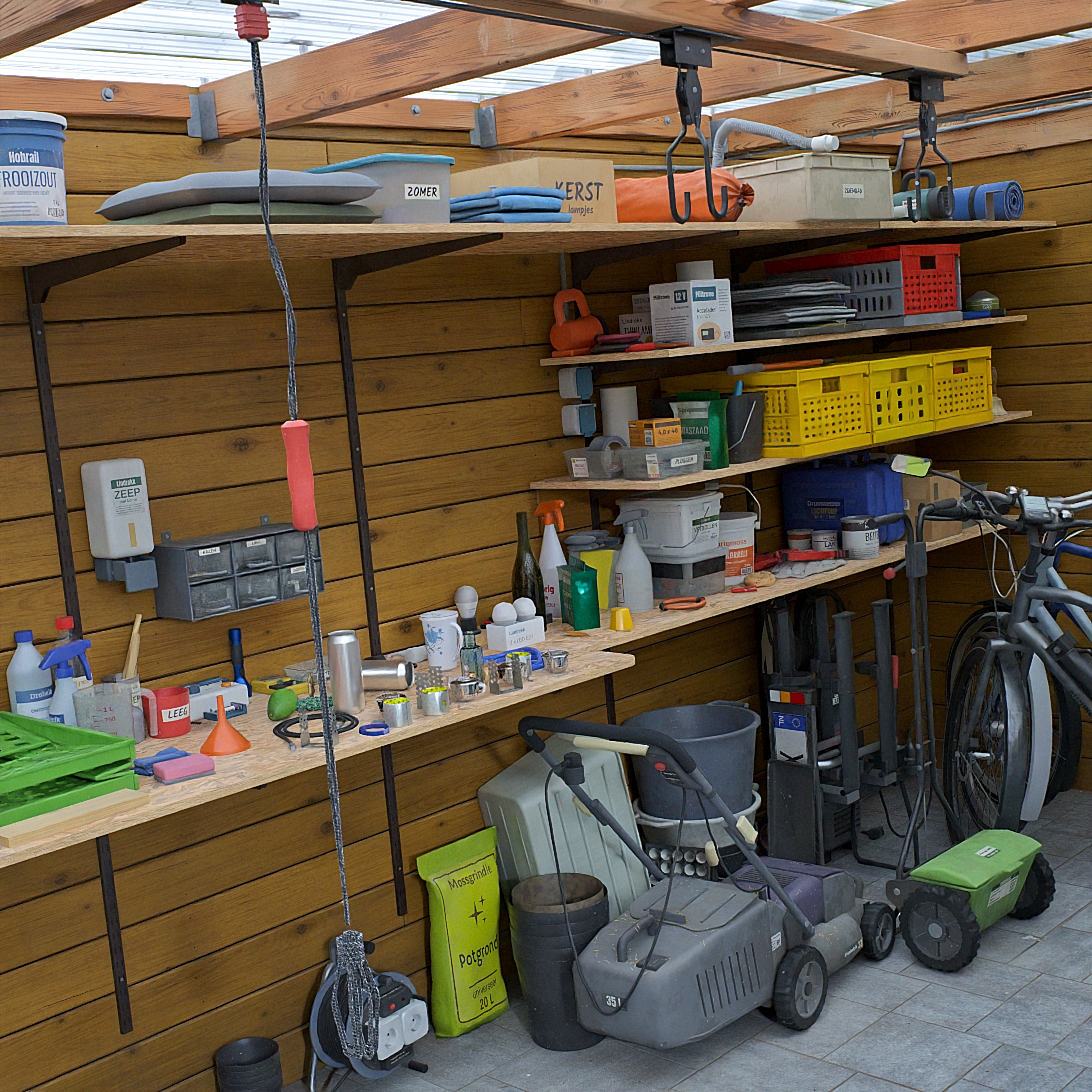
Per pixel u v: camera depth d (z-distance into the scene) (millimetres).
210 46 2999
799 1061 3511
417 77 2857
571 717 4250
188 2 2573
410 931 3843
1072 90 3859
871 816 5181
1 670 3041
